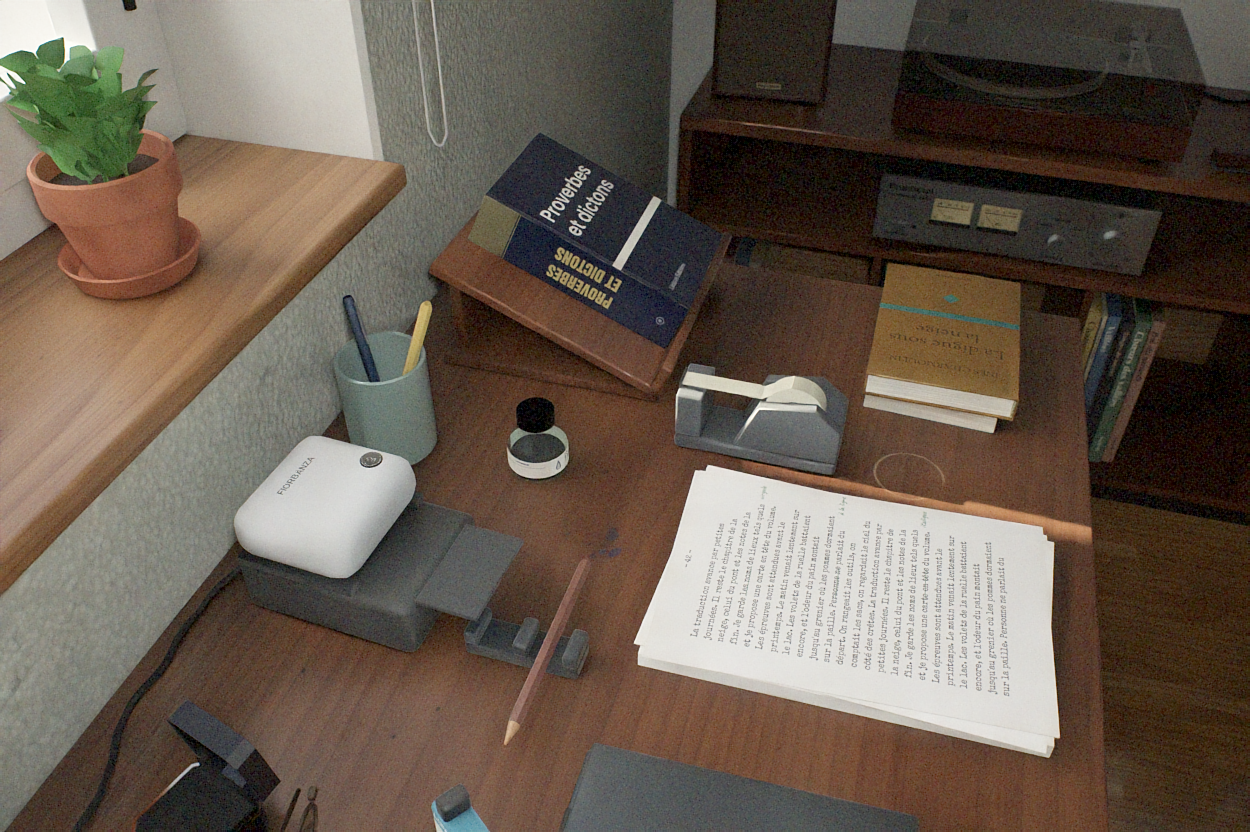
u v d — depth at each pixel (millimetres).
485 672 782
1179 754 1560
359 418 919
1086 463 964
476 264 1023
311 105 1034
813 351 1099
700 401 943
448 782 712
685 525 880
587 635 782
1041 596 819
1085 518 908
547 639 779
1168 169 1566
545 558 872
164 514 822
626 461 966
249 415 911
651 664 783
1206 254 1753
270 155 1054
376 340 952
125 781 710
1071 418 1014
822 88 1724
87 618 756
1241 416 1899
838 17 1983
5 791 706
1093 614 825
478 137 1274
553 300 1034
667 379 999
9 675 691
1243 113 1731
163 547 828
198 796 668
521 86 1376
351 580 777
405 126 1088
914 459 968
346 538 756
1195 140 1647
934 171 1717
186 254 858
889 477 949
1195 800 1501
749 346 1106
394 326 1150
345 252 1018
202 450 855
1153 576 1837
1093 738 737
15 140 867
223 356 809
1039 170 1596
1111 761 1552
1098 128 1545
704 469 957
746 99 1762
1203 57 1837
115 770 717
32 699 716
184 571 861
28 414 734
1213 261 1735
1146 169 1566
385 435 926
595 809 672
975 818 690
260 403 924
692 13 2060
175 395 761
